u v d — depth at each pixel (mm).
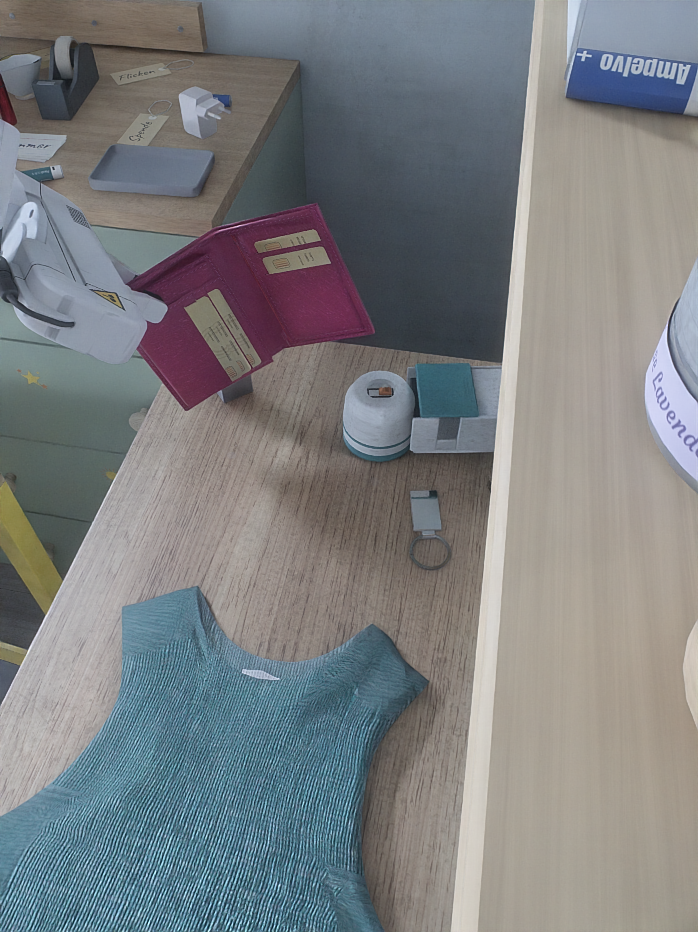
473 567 610
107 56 1098
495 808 107
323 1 1028
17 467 1286
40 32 1114
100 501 1319
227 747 508
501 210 1214
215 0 1053
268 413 721
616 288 183
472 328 1407
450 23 1019
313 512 646
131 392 1077
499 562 134
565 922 98
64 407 1134
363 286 1381
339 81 1106
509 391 162
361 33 1050
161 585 600
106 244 881
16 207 530
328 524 638
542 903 99
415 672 548
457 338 1432
